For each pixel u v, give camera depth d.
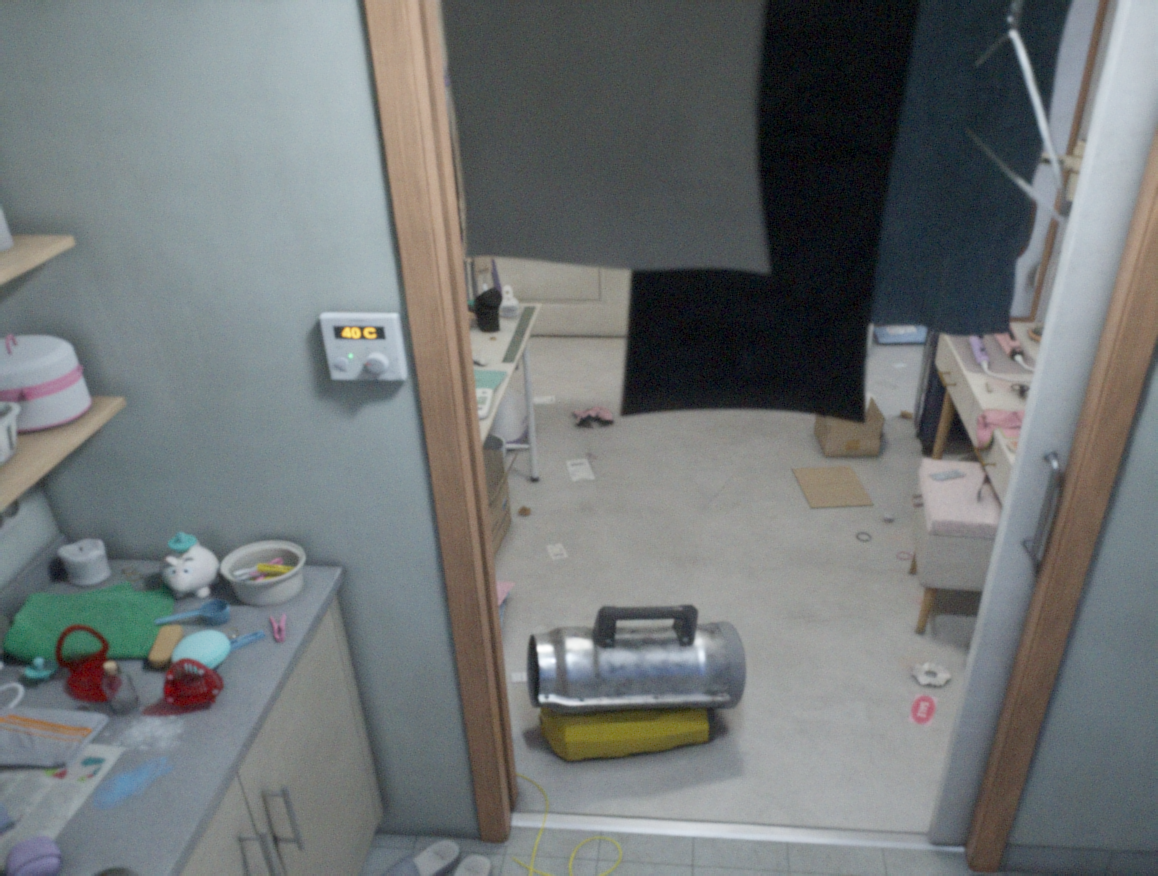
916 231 0.904
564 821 2.428
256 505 1.908
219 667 1.710
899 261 0.922
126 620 1.783
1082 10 4.327
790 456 4.003
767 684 2.840
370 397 1.755
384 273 1.626
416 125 1.482
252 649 1.750
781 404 0.709
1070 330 1.628
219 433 1.826
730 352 0.690
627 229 0.521
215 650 1.673
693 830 2.394
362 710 2.181
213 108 1.507
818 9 0.578
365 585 1.991
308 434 1.809
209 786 1.477
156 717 1.607
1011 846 2.223
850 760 2.581
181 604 1.871
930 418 3.877
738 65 0.484
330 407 1.774
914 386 4.547
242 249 1.626
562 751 2.571
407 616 2.026
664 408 0.718
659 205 0.515
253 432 1.818
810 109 0.604
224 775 1.496
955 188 0.869
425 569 1.955
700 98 0.493
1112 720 1.999
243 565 1.915
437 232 1.591
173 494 1.912
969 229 0.878
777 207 0.636
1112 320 1.576
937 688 2.807
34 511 1.915
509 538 3.534
